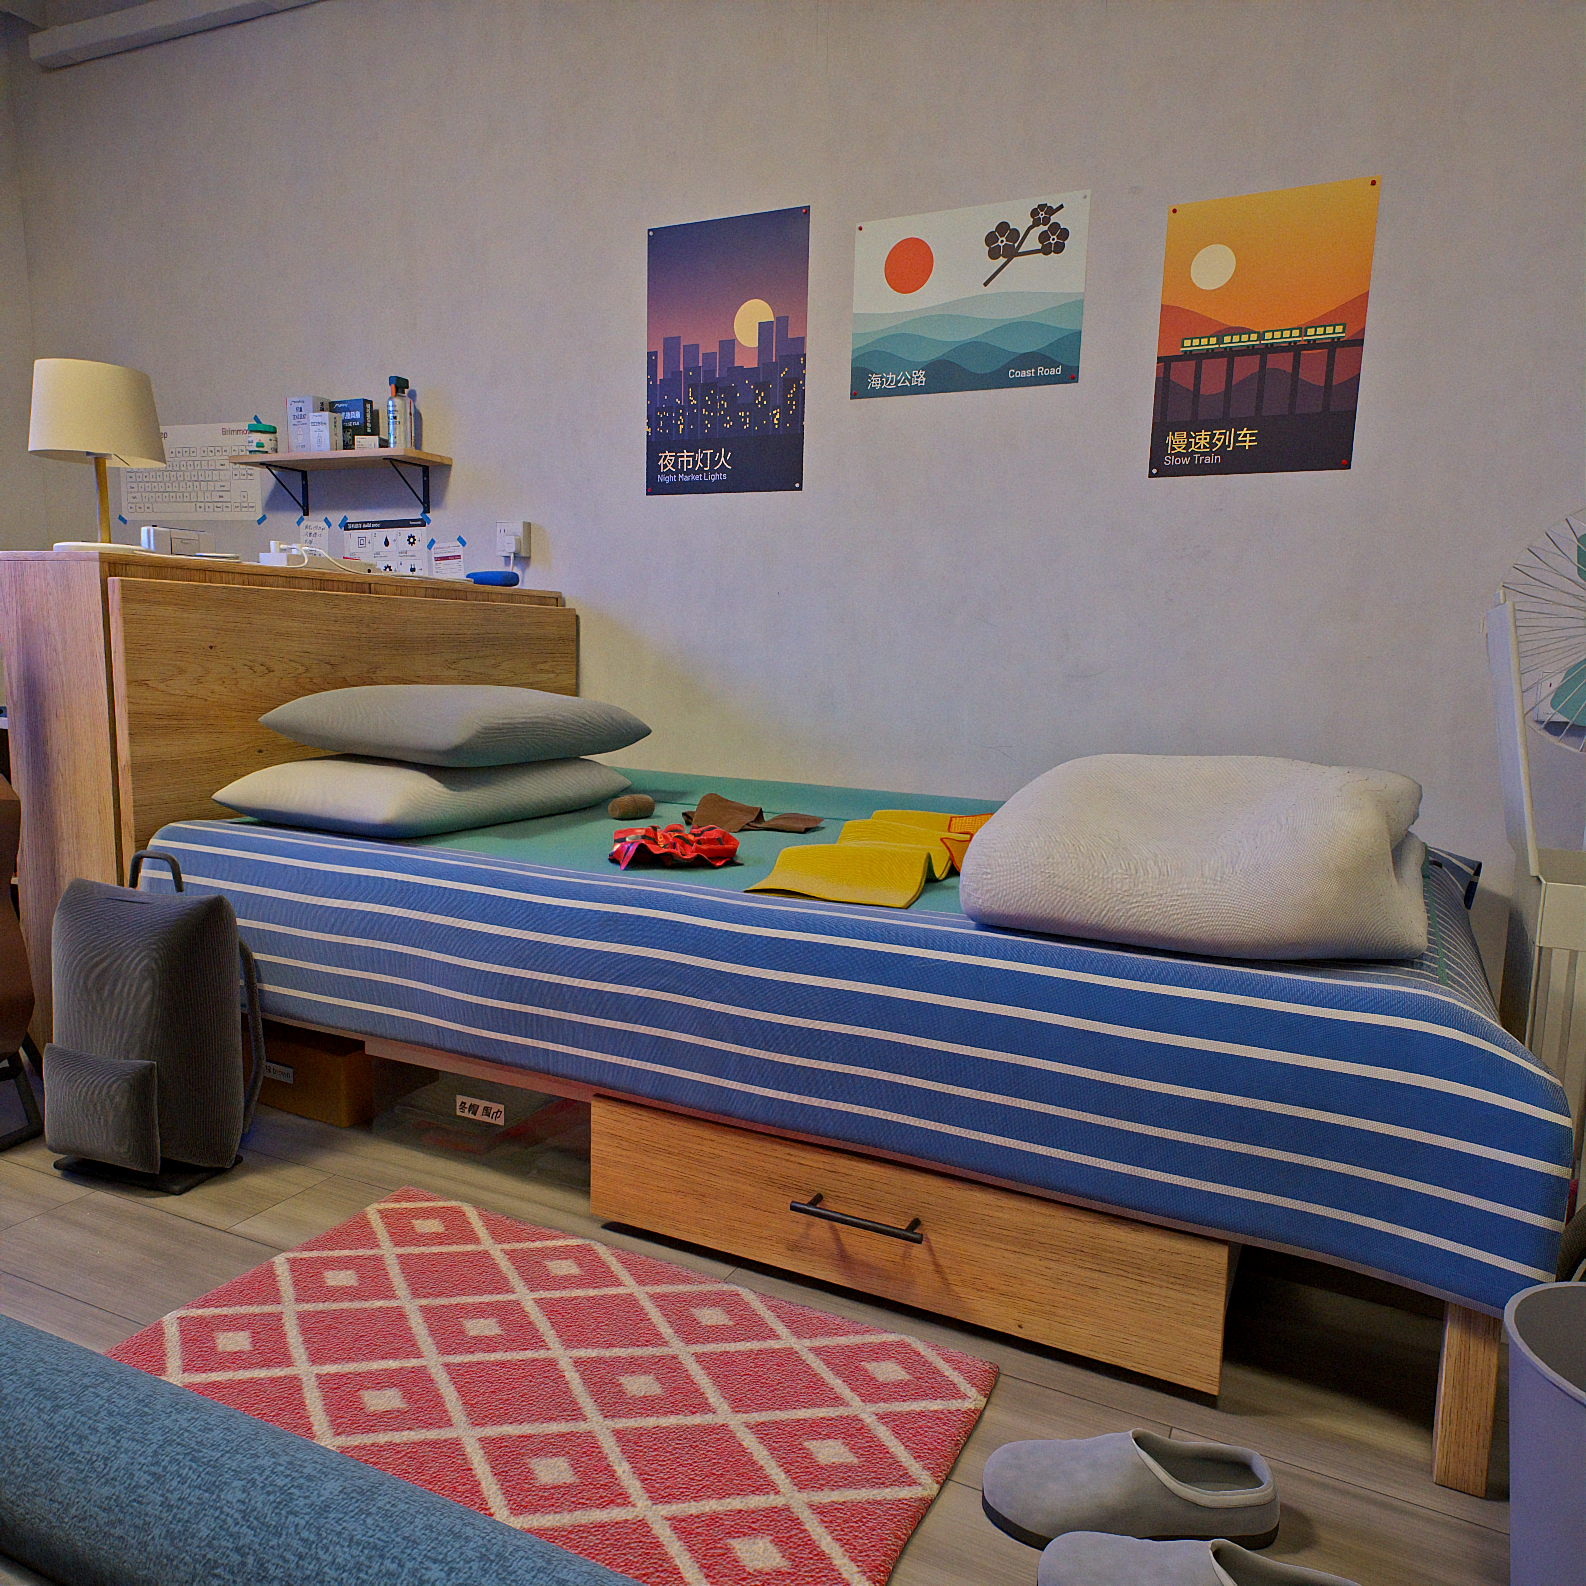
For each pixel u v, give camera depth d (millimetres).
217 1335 1378
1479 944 2200
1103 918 1312
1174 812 1428
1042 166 2386
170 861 1760
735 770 2847
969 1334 1422
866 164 2542
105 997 1701
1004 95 2403
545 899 1631
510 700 2104
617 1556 1064
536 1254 1565
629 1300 1462
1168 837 1365
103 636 1947
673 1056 1540
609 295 2853
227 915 1737
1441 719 2186
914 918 1458
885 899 1573
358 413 3159
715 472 2780
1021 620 2503
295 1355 1342
